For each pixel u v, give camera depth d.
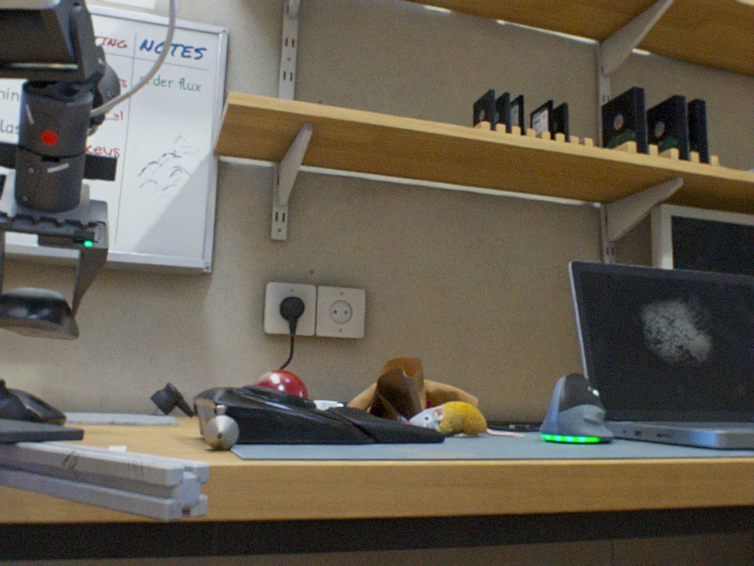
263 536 0.504
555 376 1.357
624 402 0.893
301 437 0.612
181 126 1.193
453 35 1.394
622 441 0.787
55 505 0.435
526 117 1.419
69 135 0.599
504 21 1.436
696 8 1.338
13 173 0.665
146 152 1.169
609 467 0.558
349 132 1.076
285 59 1.266
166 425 0.859
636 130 1.261
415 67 1.358
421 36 1.372
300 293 1.191
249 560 1.140
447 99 1.370
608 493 0.554
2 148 0.682
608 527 0.589
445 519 0.547
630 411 0.891
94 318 1.121
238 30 1.261
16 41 0.549
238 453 0.515
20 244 1.020
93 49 0.590
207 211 1.184
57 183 0.617
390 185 1.308
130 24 1.191
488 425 1.071
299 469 0.484
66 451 0.296
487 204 1.364
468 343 1.311
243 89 1.248
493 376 1.317
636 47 1.501
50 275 1.109
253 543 0.501
